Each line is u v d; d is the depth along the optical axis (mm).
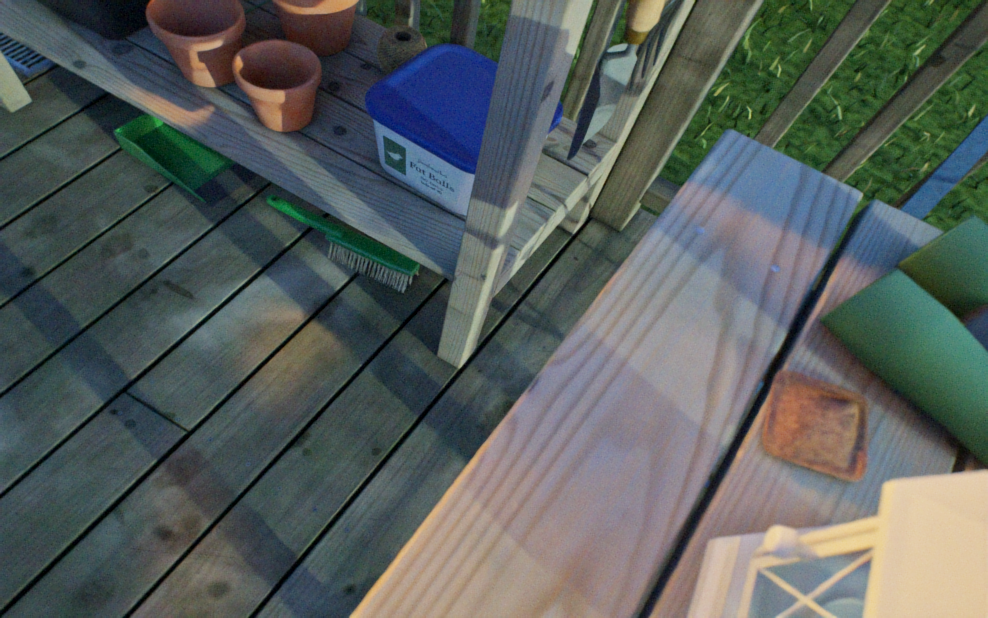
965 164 650
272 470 1014
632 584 306
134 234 1182
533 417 340
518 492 320
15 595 892
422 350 1146
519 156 642
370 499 1013
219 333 1111
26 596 891
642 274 393
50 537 930
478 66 926
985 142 635
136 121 1251
